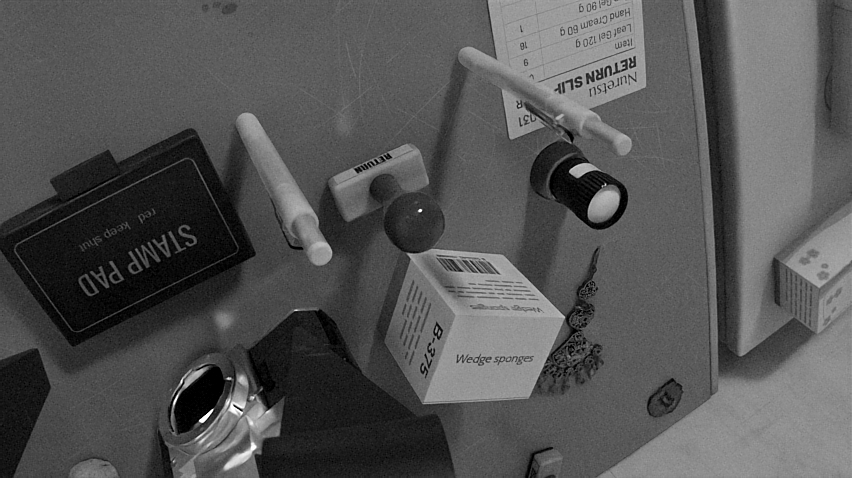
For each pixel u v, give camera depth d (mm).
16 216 304
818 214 596
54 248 306
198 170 320
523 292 405
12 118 286
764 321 641
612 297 519
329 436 71
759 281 601
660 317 558
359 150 371
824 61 499
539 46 385
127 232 319
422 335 382
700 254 541
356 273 409
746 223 550
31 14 269
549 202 446
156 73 307
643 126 449
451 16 355
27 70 279
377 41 345
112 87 301
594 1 386
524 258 460
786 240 590
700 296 570
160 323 370
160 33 299
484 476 563
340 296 412
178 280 343
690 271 546
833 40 492
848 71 491
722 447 632
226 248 346
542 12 375
